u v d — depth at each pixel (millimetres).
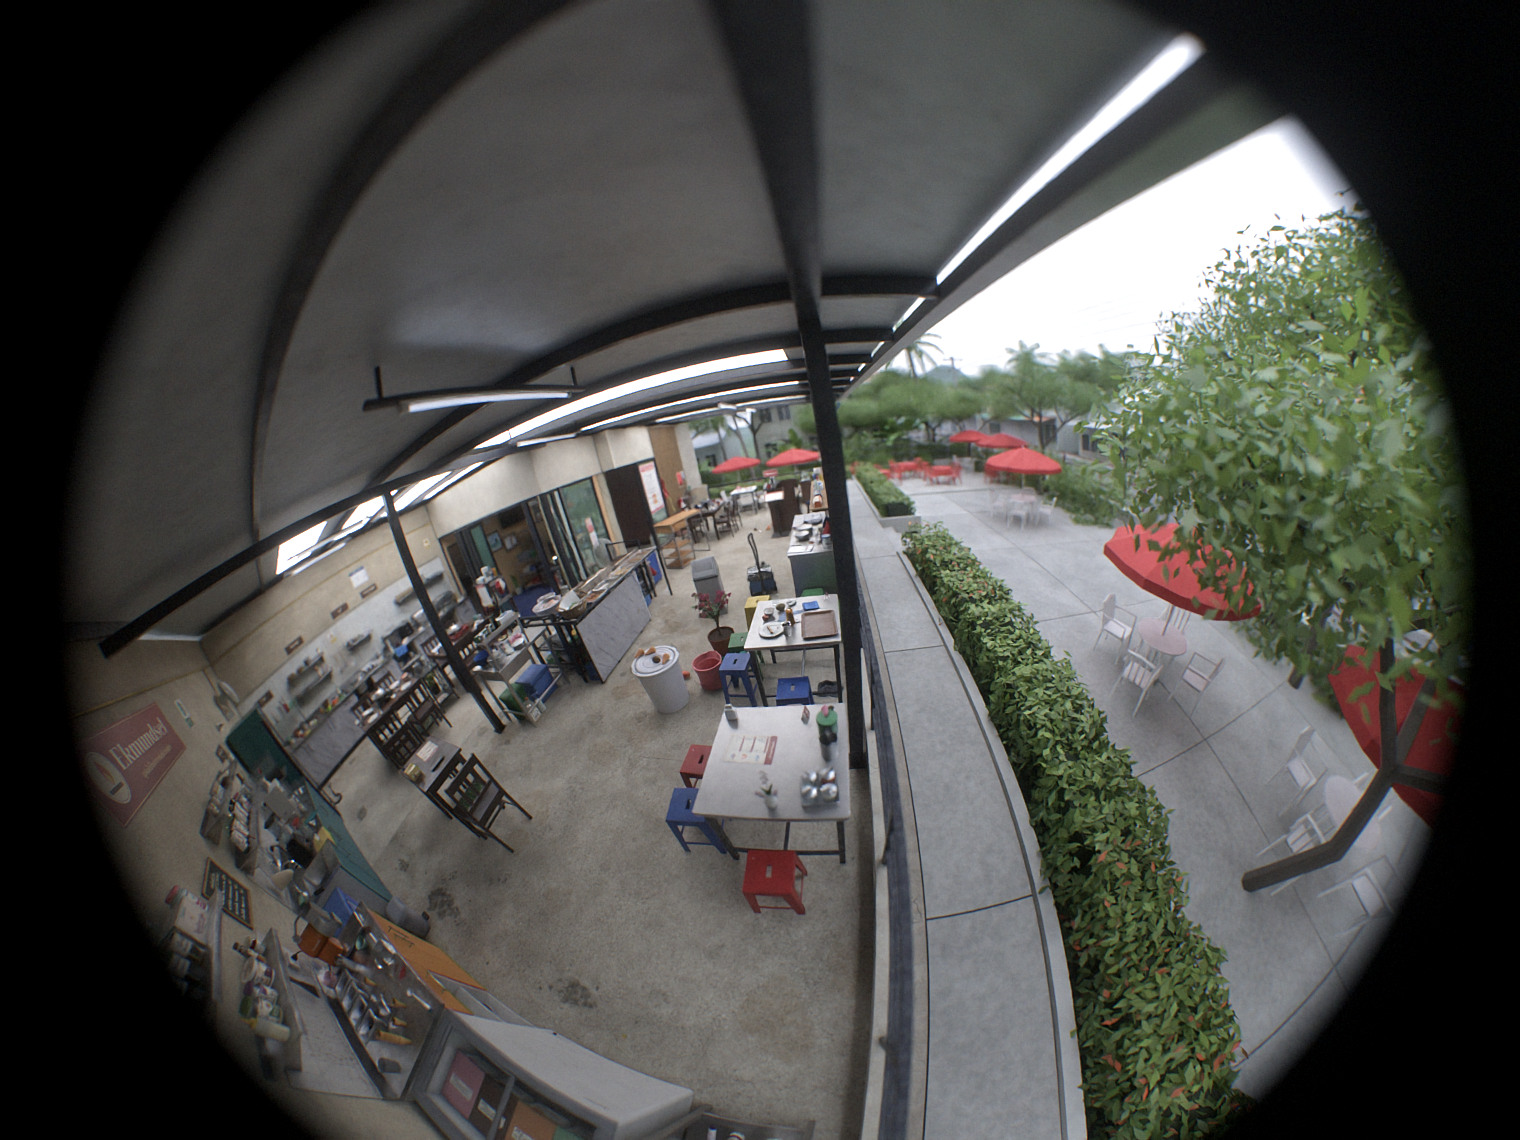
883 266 998
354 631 3500
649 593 5929
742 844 1999
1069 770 1412
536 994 840
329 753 2188
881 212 599
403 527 4798
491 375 1337
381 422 1018
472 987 623
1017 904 1124
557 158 228
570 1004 845
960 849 1606
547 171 252
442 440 2158
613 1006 900
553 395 1652
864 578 5294
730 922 1483
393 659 4048
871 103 179
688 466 11116
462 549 5248
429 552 5524
